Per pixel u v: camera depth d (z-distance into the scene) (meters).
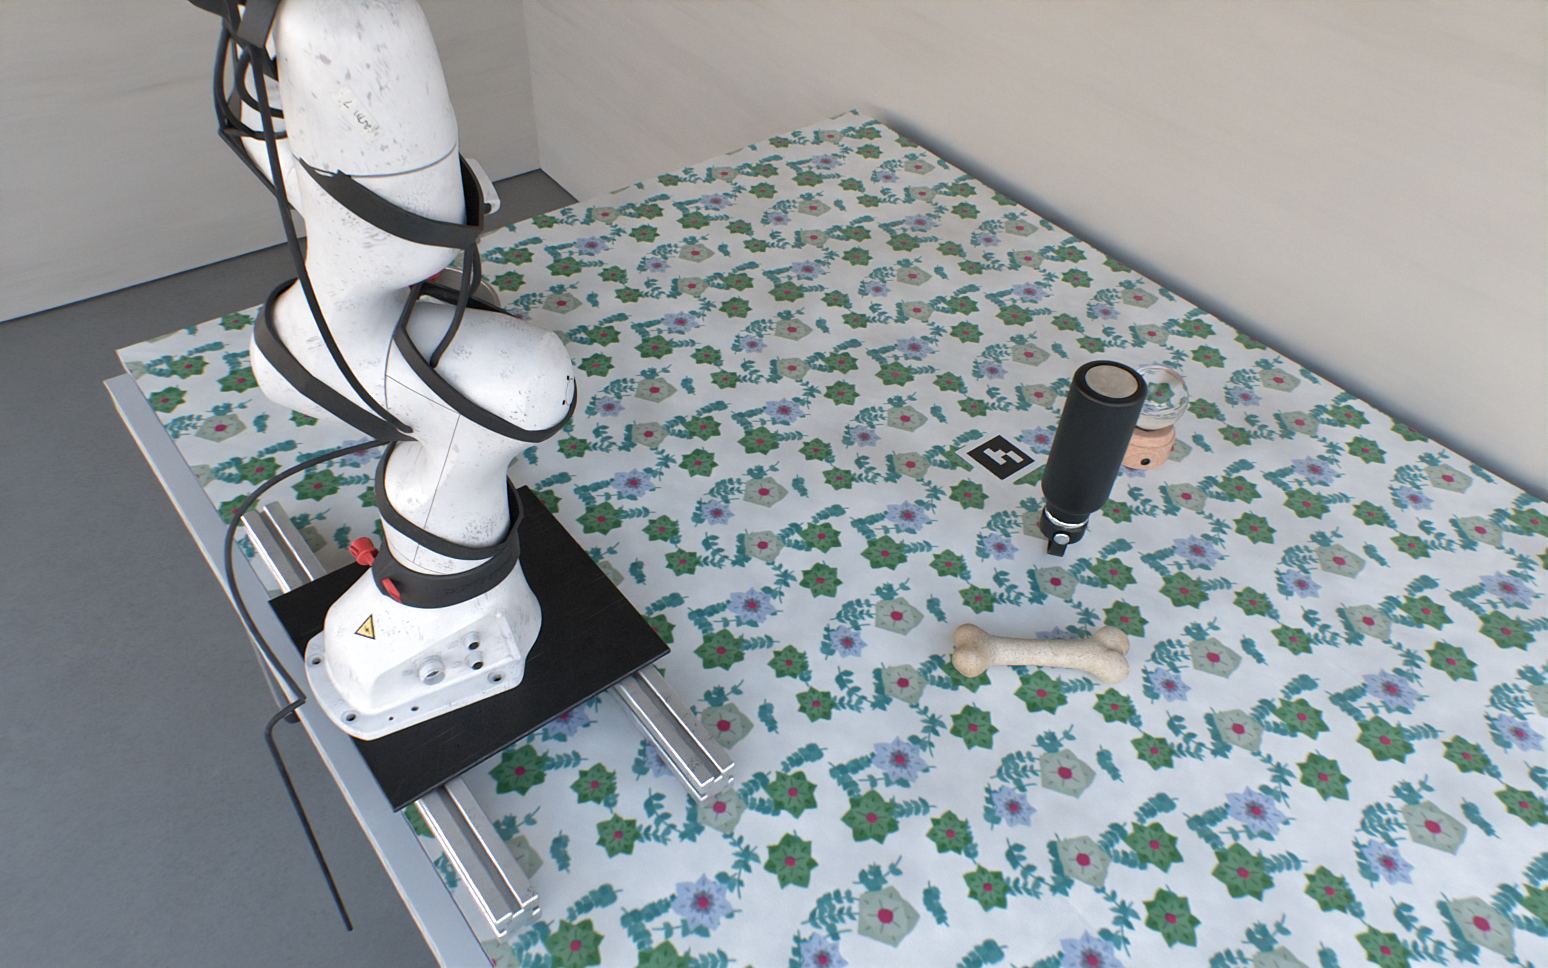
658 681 1.128
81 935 1.796
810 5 2.226
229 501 1.336
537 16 3.152
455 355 0.876
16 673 2.131
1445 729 1.185
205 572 2.319
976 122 1.994
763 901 1.014
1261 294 1.680
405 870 1.024
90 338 2.838
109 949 1.781
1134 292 1.736
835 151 2.018
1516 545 1.381
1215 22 1.577
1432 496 1.436
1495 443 1.500
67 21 2.579
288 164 1.111
